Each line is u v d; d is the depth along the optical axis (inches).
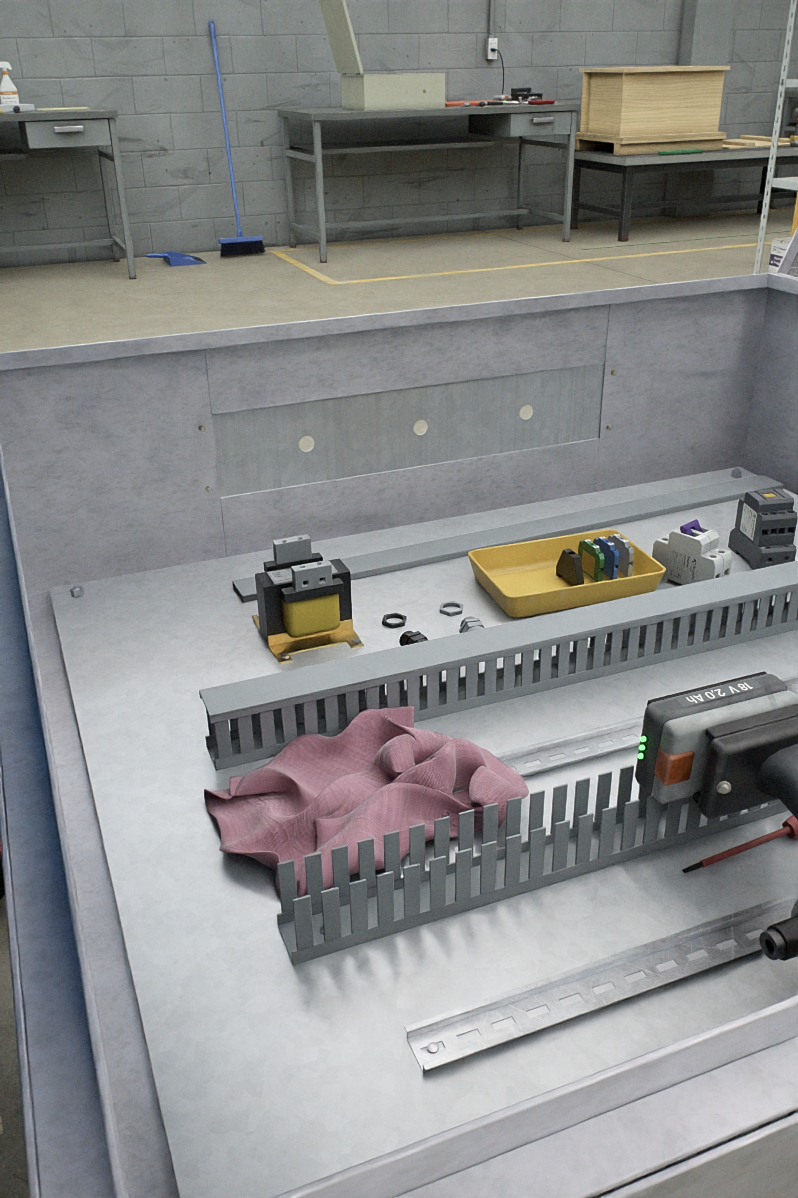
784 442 59.92
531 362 55.13
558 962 28.07
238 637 44.28
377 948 28.63
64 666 44.15
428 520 56.96
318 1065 25.32
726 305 58.22
